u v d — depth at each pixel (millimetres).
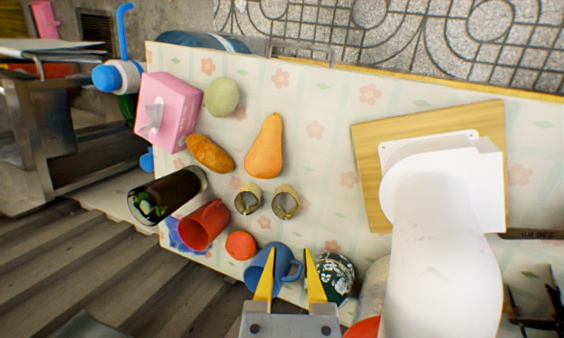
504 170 393
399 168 374
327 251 577
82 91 1867
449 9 995
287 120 512
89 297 659
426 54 1066
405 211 291
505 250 445
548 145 379
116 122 1569
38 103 874
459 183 342
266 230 621
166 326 607
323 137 497
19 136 837
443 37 1028
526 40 945
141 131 530
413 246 224
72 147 1005
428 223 244
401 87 423
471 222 254
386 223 488
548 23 911
